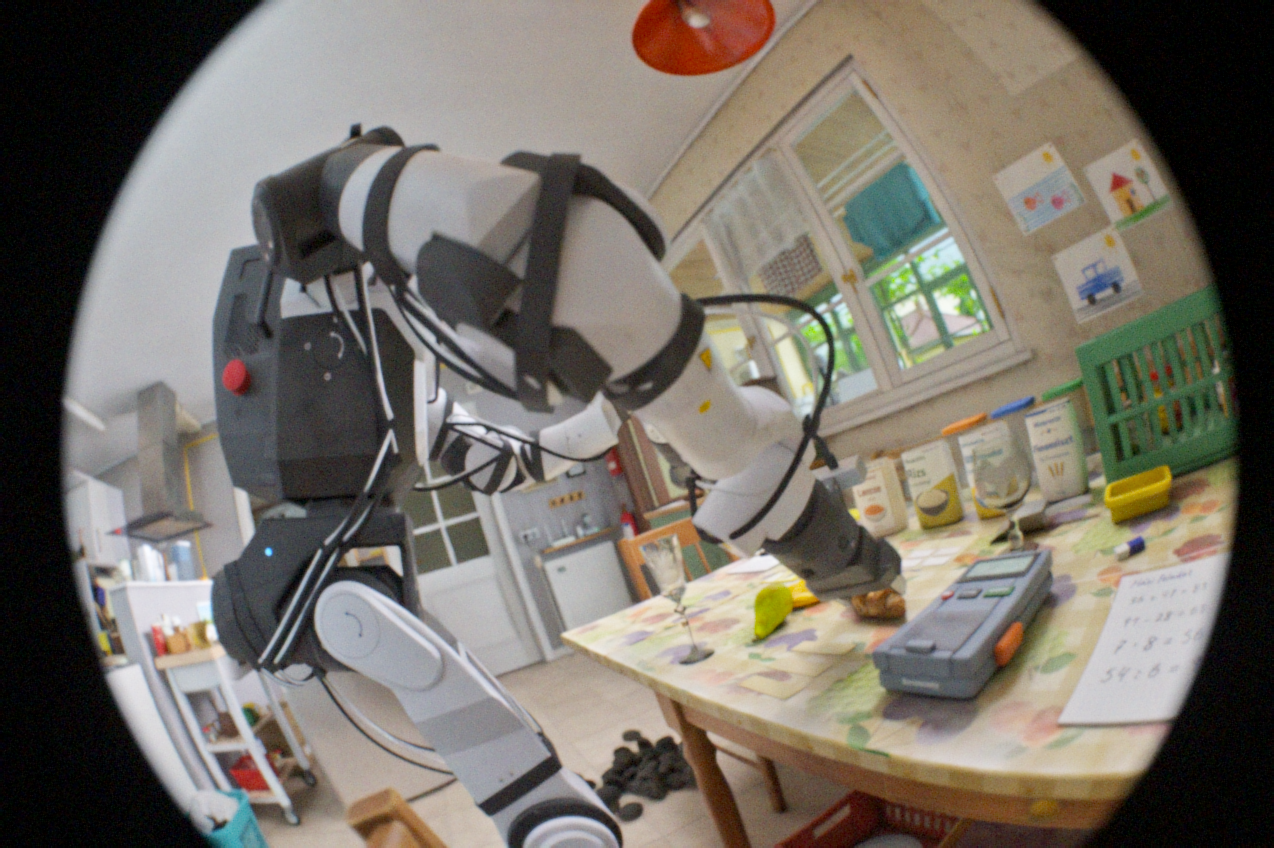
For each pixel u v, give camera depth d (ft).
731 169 6.745
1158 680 0.399
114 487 6.658
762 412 1.255
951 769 0.704
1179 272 1.683
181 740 2.905
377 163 0.878
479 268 0.779
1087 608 0.903
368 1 2.372
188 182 2.916
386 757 4.963
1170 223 1.570
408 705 1.320
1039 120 2.508
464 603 11.631
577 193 0.900
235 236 4.596
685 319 0.946
